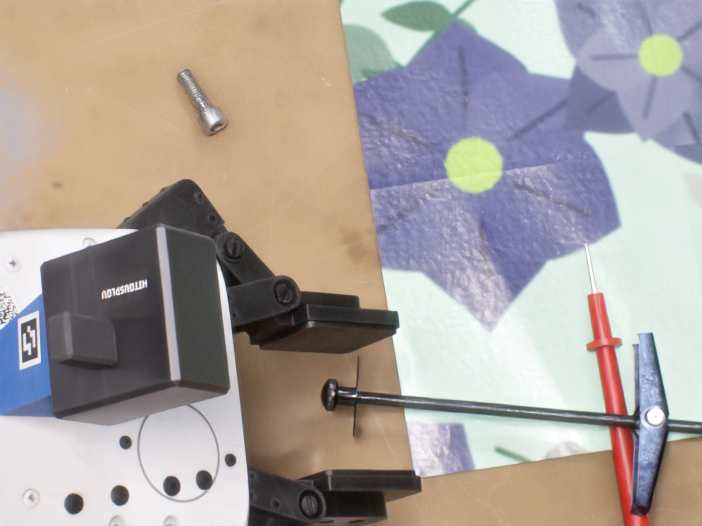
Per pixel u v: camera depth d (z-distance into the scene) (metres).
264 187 0.726
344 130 0.731
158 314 0.485
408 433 0.705
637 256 0.720
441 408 0.693
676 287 0.718
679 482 0.703
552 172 0.727
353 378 0.711
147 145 0.730
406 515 0.700
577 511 0.701
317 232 0.723
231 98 0.734
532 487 0.702
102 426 0.553
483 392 0.709
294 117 0.732
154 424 0.565
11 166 0.727
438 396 0.708
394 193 0.725
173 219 0.614
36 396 0.513
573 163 0.728
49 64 0.736
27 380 0.519
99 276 0.498
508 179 0.726
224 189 0.726
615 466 0.698
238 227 0.723
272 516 0.600
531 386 0.709
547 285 0.718
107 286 0.496
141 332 0.487
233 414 0.588
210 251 0.504
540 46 0.738
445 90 0.734
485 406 0.692
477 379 0.710
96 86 0.735
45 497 0.538
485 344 0.713
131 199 0.725
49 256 0.562
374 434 0.706
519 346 0.713
